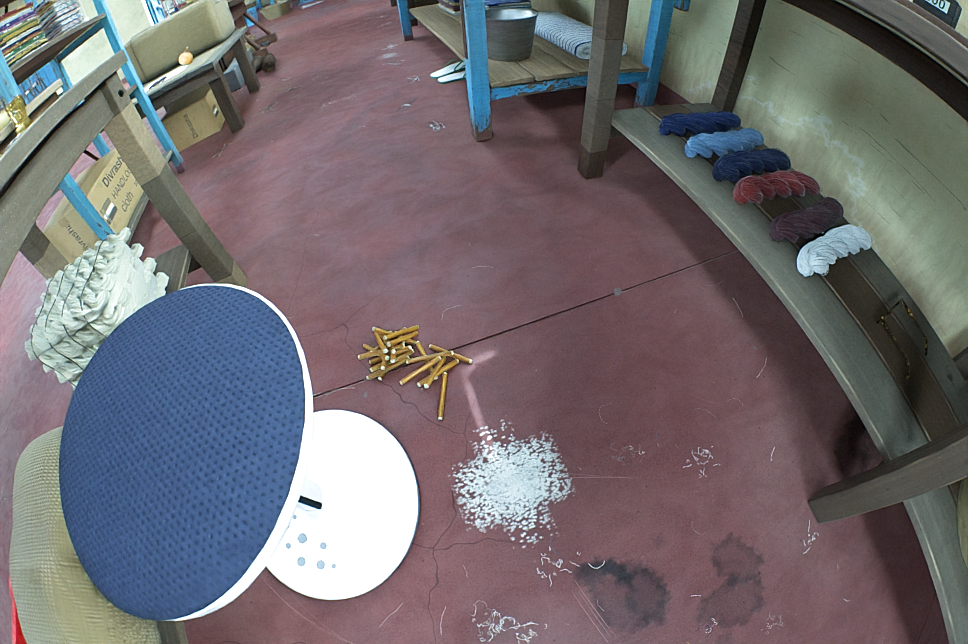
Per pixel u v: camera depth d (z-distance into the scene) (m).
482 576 0.560
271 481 0.246
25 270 1.148
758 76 0.915
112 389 0.254
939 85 0.360
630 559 0.565
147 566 0.177
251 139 1.429
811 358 0.757
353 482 0.638
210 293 0.346
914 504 0.370
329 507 0.568
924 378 0.494
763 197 0.777
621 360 0.778
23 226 0.216
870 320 0.578
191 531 0.204
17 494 0.227
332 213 1.067
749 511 0.588
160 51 1.176
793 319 0.819
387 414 0.726
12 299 1.018
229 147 1.418
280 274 0.941
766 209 0.753
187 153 1.468
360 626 0.504
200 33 1.238
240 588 0.203
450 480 0.655
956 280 0.517
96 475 0.203
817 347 0.568
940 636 0.299
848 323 0.577
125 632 0.235
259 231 1.048
